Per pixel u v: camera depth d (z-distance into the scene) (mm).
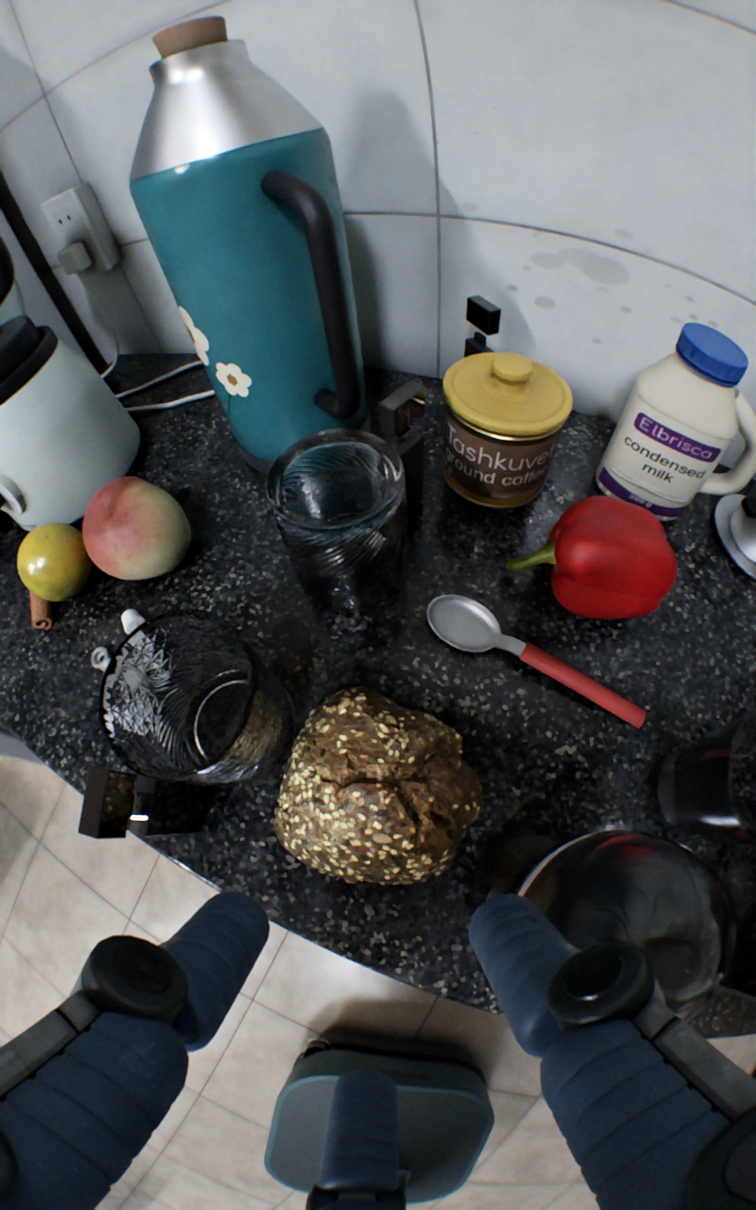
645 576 210
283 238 182
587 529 215
